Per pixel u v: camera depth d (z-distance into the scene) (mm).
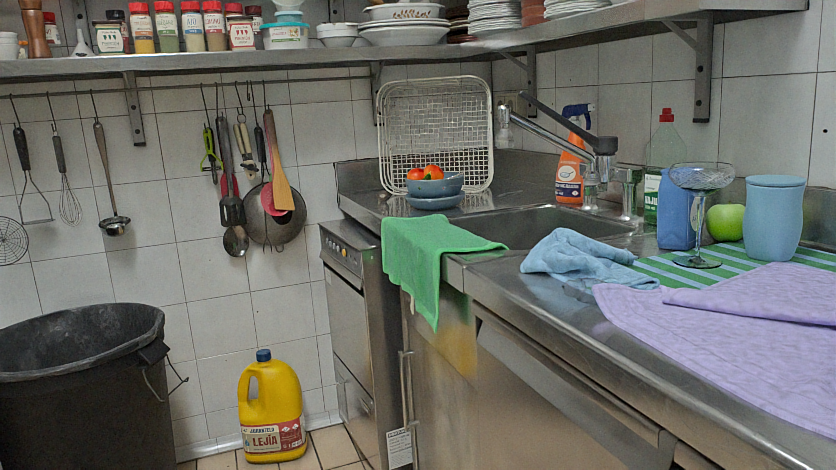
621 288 807
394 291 1603
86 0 1614
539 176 1870
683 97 1286
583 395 796
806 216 1035
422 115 2041
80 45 1557
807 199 1028
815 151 1019
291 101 1872
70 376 1328
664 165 1369
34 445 1351
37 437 1346
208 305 1904
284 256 1964
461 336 1160
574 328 747
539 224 1617
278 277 1970
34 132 1632
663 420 600
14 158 1626
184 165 1794
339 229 1780
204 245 1863
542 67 1792
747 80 1128
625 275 899
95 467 1410
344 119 1945
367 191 1995
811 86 1009
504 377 990
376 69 1935
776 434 495
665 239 1063
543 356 840
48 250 1703
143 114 1725
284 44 1583
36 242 1688
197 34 1536
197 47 1541
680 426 577
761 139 1118
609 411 706
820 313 679
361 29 1739
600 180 1382
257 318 1972
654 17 1003
